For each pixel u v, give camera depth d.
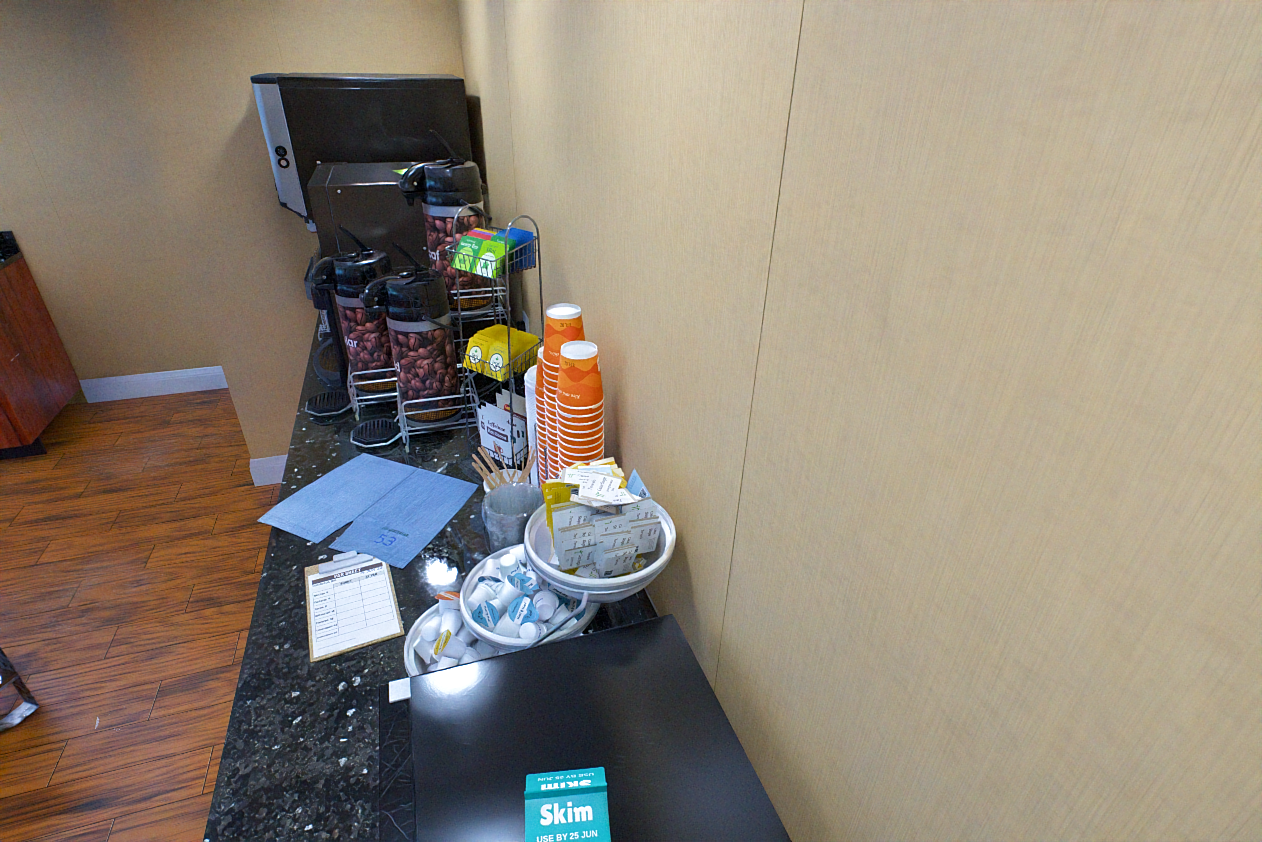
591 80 0.998
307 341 2.803
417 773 0.628
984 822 0.426
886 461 0.468
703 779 0.628
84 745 1.899
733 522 0.733
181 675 2.116
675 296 0.801
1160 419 0.287
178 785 1.802
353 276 1.634
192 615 2.338
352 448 1.669
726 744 0.660
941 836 0.469
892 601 0.484
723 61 0.607
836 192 0.478
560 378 1.035
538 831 0.525
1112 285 0.299
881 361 0.457
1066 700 0.354
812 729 0.628
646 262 0.882
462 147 2.225
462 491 1.512
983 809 0.425
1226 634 0.275
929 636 0.451
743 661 0.763
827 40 0.463
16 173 3.122
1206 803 0.292
